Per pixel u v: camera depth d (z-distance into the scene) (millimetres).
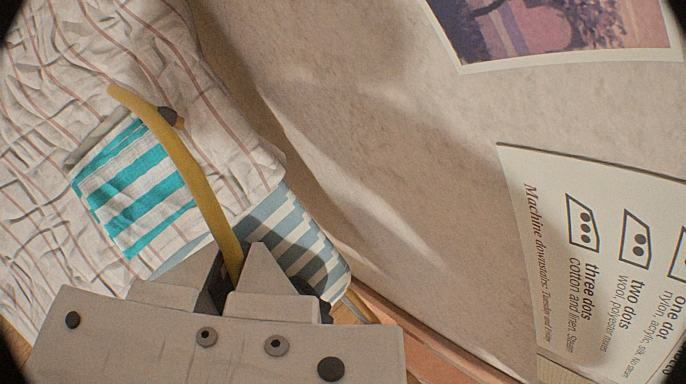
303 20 193
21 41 165
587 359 191
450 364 1399
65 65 203
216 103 287
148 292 96
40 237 212
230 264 119
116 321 73
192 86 275
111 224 237
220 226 114
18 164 190
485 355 409
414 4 124
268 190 328
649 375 127
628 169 91
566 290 168
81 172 220
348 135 265
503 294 245
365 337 76
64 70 203
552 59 92
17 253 196
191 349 70
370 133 236
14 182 189
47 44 185
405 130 200
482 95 134
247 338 75
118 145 239
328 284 389
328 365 68
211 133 291
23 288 200
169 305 93
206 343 71
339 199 406
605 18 65
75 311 71
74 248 235
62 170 215
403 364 70
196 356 69
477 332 364
